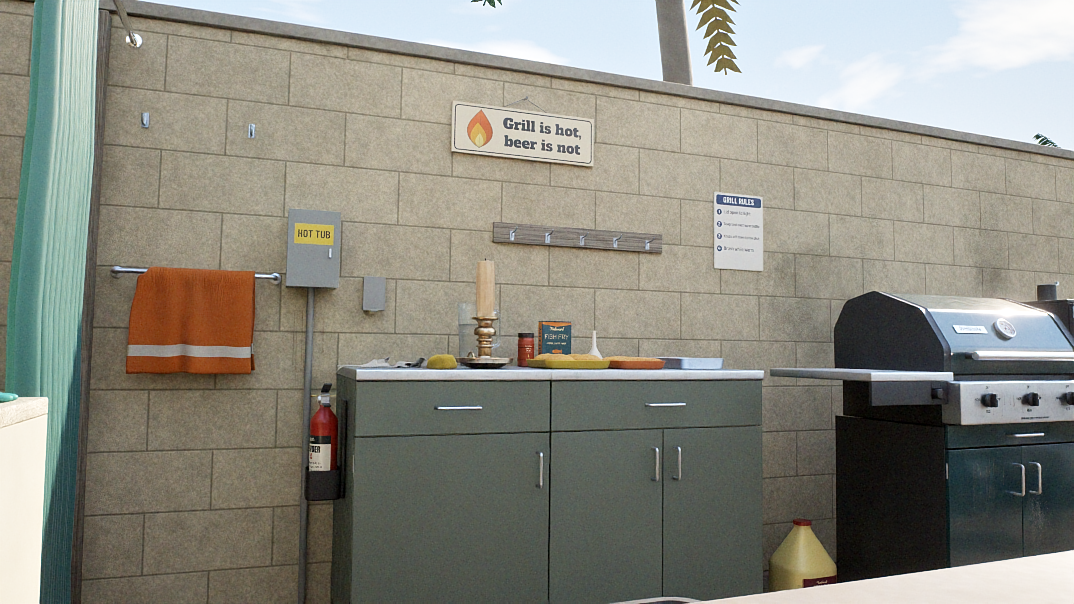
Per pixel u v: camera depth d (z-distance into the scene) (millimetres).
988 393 2378
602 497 2329
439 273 2782
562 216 2974
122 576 2353
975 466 2426
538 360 2491
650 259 3104
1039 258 3955
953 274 3718
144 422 2403
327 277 2523
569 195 2991
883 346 2657
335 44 2696
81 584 2304
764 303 3295
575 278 2978
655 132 3150
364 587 2058
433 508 2140
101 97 2360
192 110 2512
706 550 2450
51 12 1496
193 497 2441
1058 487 2563
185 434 2444
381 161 2731
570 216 2987
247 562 2487
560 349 2770
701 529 2448
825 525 3342
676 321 3130
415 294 2746
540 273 2926
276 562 2519
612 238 3027
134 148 2441
